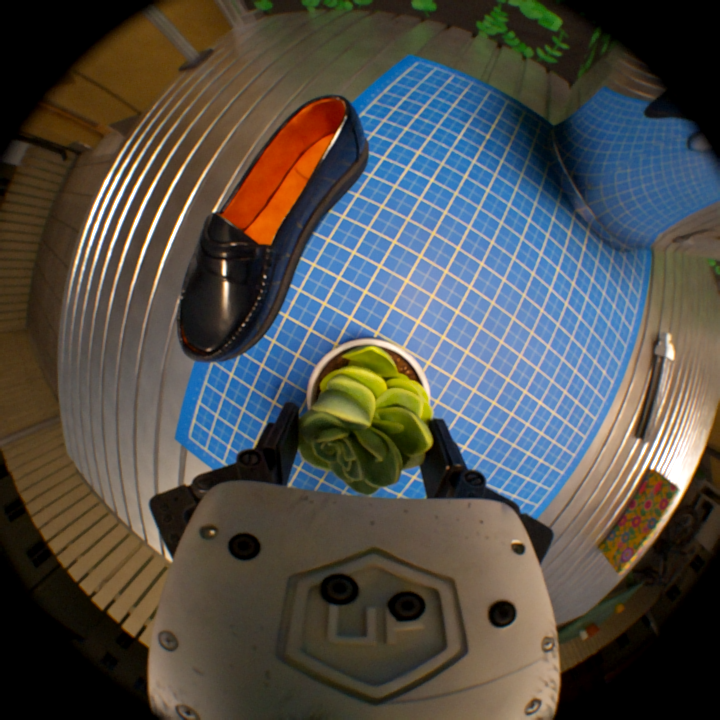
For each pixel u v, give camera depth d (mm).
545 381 220
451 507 66
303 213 177
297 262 216
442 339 222
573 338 211
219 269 163
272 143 146
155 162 215
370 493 132
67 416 294
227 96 196
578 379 216
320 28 165
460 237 209
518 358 219
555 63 111
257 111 200
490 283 212
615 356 208
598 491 234
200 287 180
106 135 970
